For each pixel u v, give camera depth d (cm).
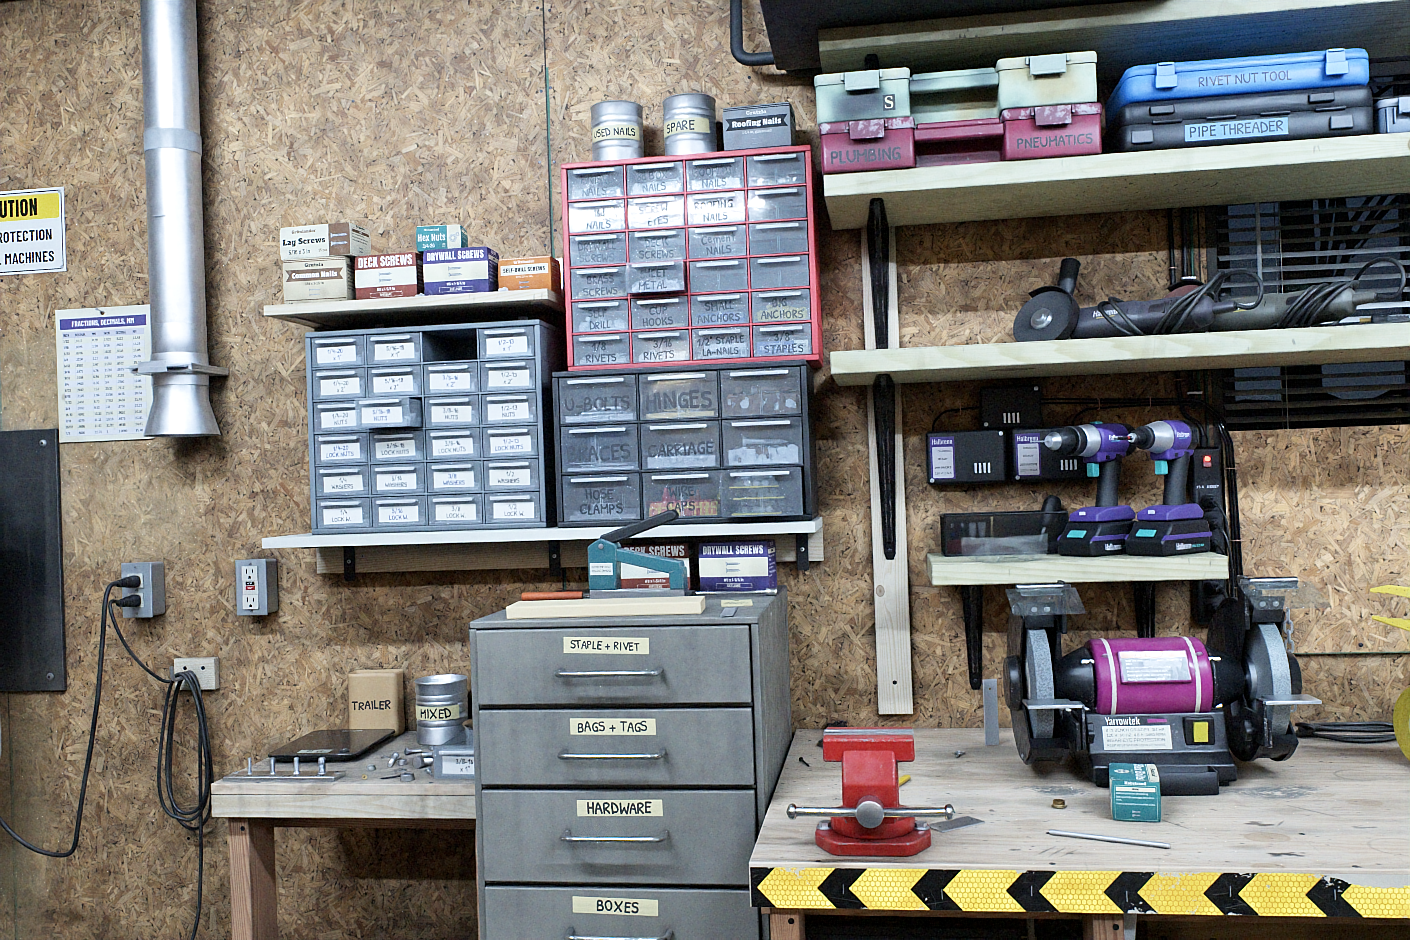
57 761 255.9
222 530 250.6
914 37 200.2
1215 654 186.8
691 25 236.6
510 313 237.1
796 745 218.7
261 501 249.4
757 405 215.2
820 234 232.7
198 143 244.2
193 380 240.6
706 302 230.1
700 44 236.3
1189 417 221.5
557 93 240.5
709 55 236.1
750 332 218.2
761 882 153.0
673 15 237.1
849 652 231.6
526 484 224.2
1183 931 217.4
